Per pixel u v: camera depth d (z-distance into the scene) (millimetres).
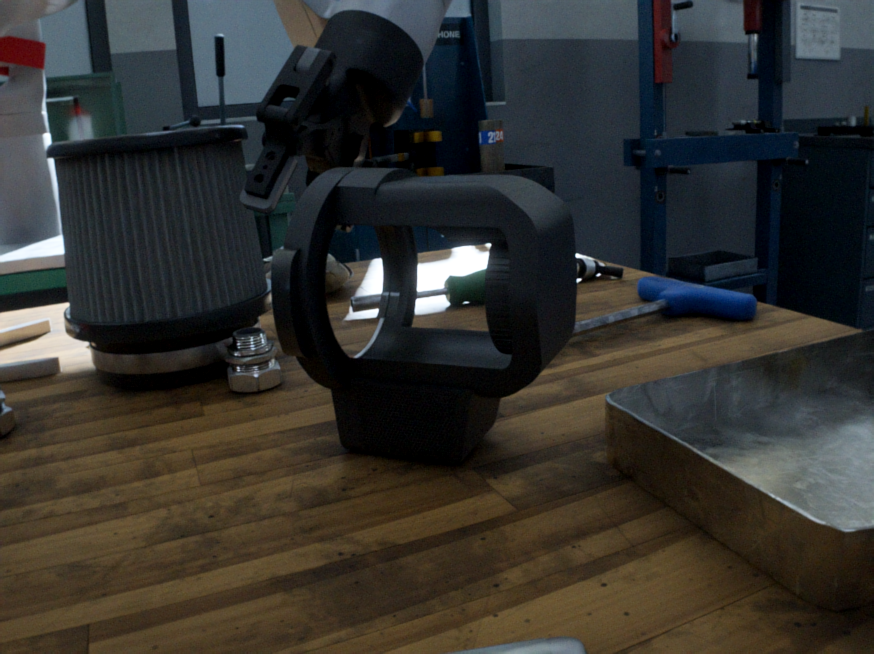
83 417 419
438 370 317
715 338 495
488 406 345
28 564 269
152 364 455
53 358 500
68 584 256
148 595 250
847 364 392
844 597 216
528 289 284
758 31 2684
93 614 239
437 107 2561
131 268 434
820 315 3163
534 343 291
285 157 437
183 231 442
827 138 2967
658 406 346
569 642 195
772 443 332
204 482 333
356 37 479
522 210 284
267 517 300
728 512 255
